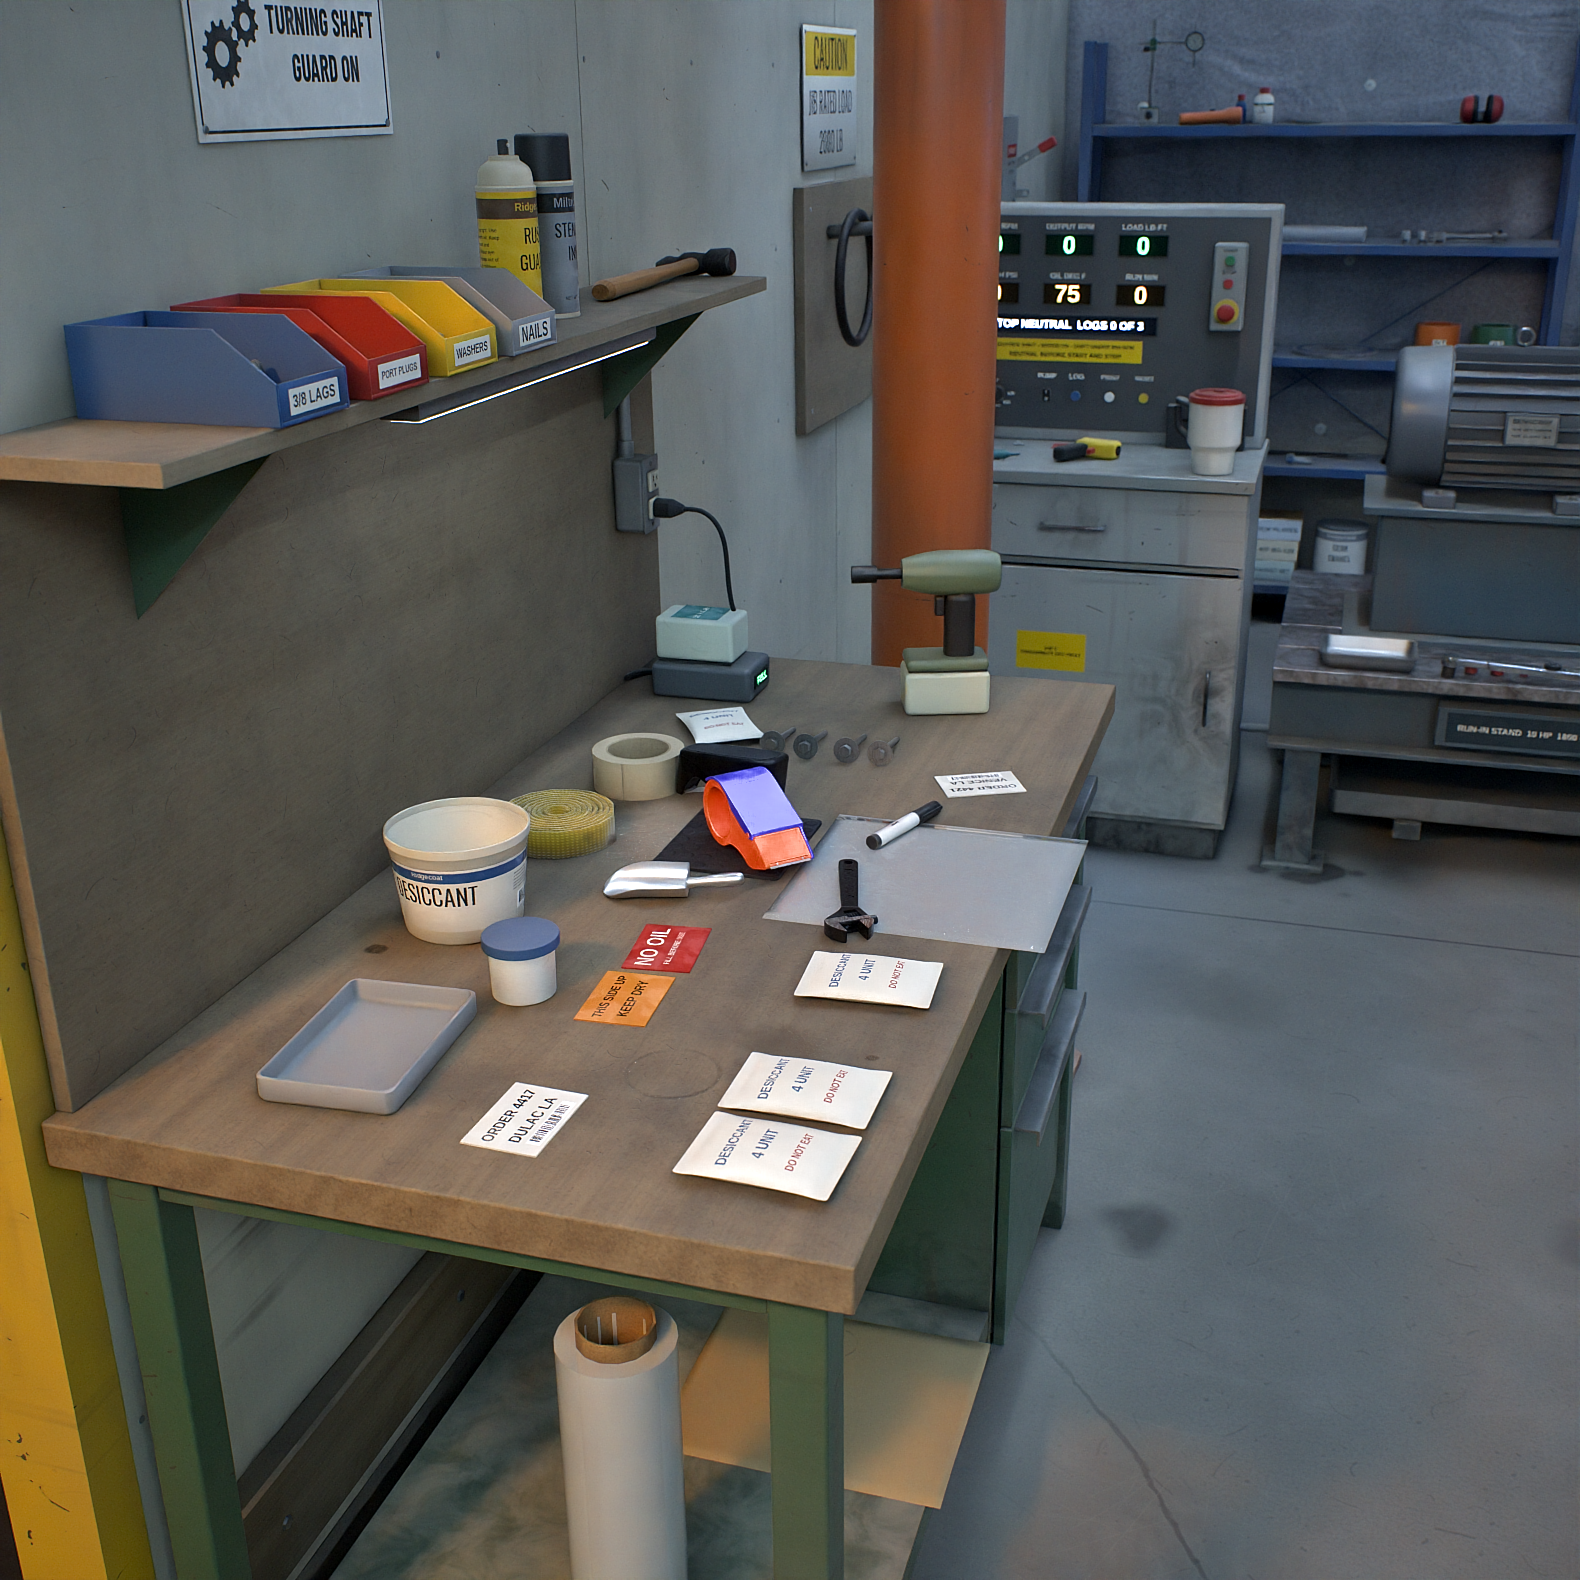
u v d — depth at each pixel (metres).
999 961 1.821
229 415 1.412
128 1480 1.691
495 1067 1.594
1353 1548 2.233
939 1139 2.320
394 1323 2.105
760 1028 1.655
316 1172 1.443
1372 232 5.796
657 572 2.720
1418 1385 2.512
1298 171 5.799
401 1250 2.178
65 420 1.448
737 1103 1.511
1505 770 4.446
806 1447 1.430
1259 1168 3.020
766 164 3.089
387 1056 1.606
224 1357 1.827
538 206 2.017
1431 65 5.578
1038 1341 2.609
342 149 1.821
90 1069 1.544
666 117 2.637
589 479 2.441
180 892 1.643
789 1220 1.373
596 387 2.434
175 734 1.613
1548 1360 2.558
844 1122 1.483
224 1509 1.703
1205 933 3.860
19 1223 1.537
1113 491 3.944
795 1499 1.453
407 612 1.996
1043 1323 2.646
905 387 2.805
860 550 3.947
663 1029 1.656
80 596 1.473
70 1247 1.576
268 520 1.721
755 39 2.974
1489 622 4.096
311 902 1.862
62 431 1.401
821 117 3.342
